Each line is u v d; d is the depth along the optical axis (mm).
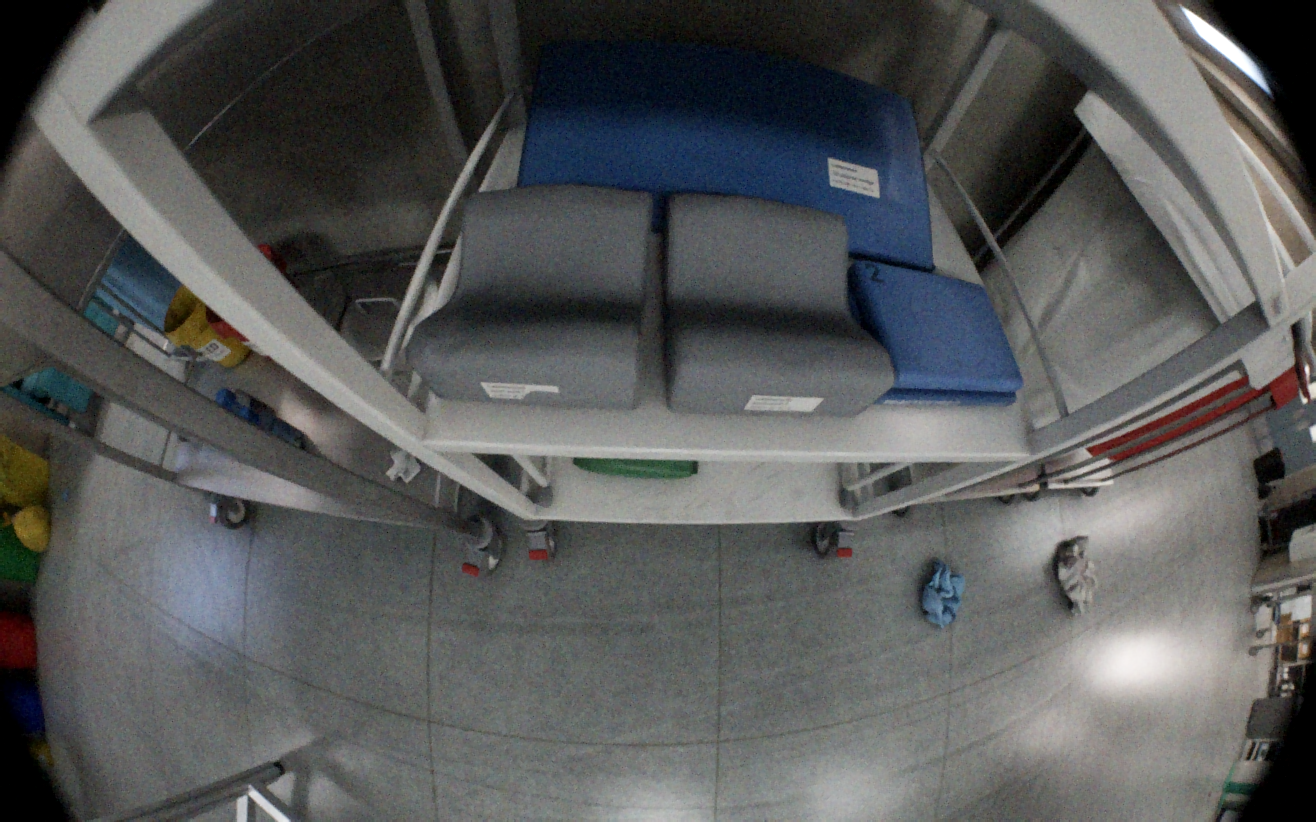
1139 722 539
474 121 474
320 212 575
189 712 465
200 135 97
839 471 676
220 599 618
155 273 487
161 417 106
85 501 576
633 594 743
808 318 270
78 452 632
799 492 659
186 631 557
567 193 266
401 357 482
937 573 738
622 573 756
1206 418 328
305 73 307
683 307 269
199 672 525
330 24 153
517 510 537
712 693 679
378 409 203
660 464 620
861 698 676
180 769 367
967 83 282
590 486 642
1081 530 829
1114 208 251
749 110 314
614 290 276
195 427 130
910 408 292
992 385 271
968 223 599
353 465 535
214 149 343
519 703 648
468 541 617
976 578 775
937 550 798
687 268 280
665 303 291
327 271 740
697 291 281
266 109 330
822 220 273
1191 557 791
